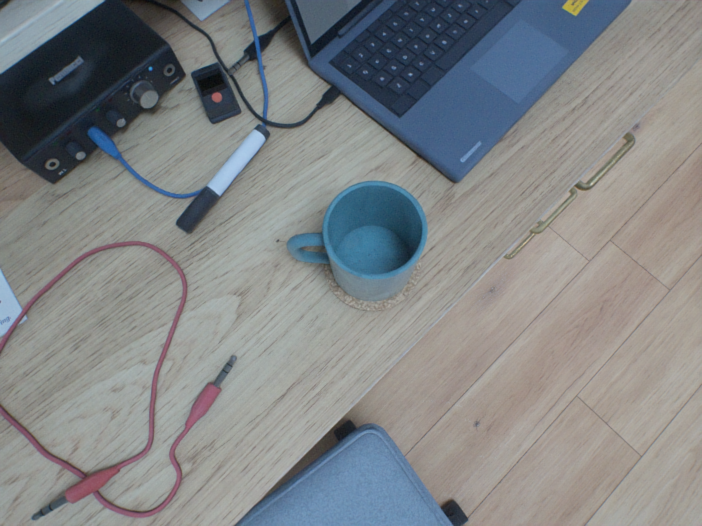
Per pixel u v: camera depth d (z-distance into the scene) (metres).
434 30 0.485
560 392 1.101
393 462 0.650
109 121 0.457
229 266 0.436
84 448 0.395
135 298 0.430
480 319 1.155
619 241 1.201
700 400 1.087
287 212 0.450
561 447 1.067
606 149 0.459
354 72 0.474
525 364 1.122
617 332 1.136
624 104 0.472
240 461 0.388
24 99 0.436
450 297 0.422
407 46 0.480
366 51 0.480
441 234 0.439
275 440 0.392
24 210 0.459
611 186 1.244
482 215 0.443
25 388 0.410
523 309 1.159
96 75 0.441
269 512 0.632
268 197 0.455
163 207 0.455
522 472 1.055
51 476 0.389
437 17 0.490
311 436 0.392
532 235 0.843
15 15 0.343
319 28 0.462
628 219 1.217
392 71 0.472
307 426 0.394
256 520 0.632
